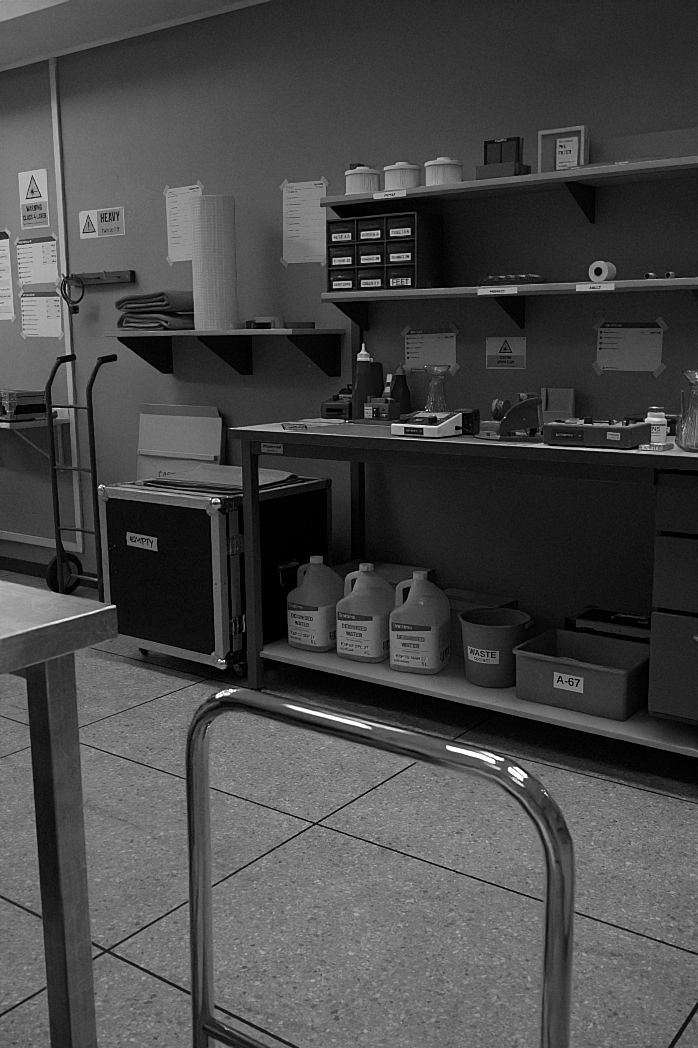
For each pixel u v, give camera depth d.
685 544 2.586
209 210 3.912
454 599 3.548
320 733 0.938
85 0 3.946
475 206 3.477
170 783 2.820
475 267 3.511
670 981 1.936
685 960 2.000
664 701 2.680
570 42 3.241
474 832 2.523
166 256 4.419
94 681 3.665
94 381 4.813
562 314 3.349
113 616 1.158
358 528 3.923
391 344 3.758
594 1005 1.869
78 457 4.953
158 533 3.636
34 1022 1.840
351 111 3.759
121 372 4.694
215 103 4.135
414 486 3.833
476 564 3.722
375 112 3.699
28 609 1.146
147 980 1.957
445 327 3.614
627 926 2.117
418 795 2.729
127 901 2.232
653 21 3.082
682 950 2.033
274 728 3.207
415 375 3.716
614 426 2.646
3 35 4.388
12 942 2.085
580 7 3.206
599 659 3.140
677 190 3.076
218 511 3.445
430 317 3.644
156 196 4.403
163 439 4.531
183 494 3.579
